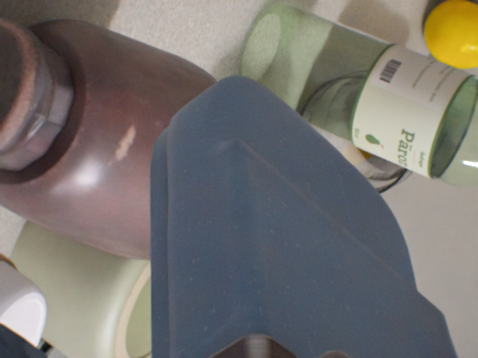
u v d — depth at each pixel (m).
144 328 0.607
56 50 0.484
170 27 0.649
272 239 0.116
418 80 0.697
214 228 0.116
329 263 0.123
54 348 0.639
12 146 0.456
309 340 0.110
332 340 0.114
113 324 0.574
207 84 0.530
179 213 0.122
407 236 1.062
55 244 0.586
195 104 0.134
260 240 0.114
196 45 0.685
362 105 0.706
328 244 0.127
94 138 0.468
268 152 0.133
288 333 0.107
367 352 0.119
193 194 0.122
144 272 0.577
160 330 0.114
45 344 0.643
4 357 0.169
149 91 0.488
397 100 0.697
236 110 0.133
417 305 0.138
